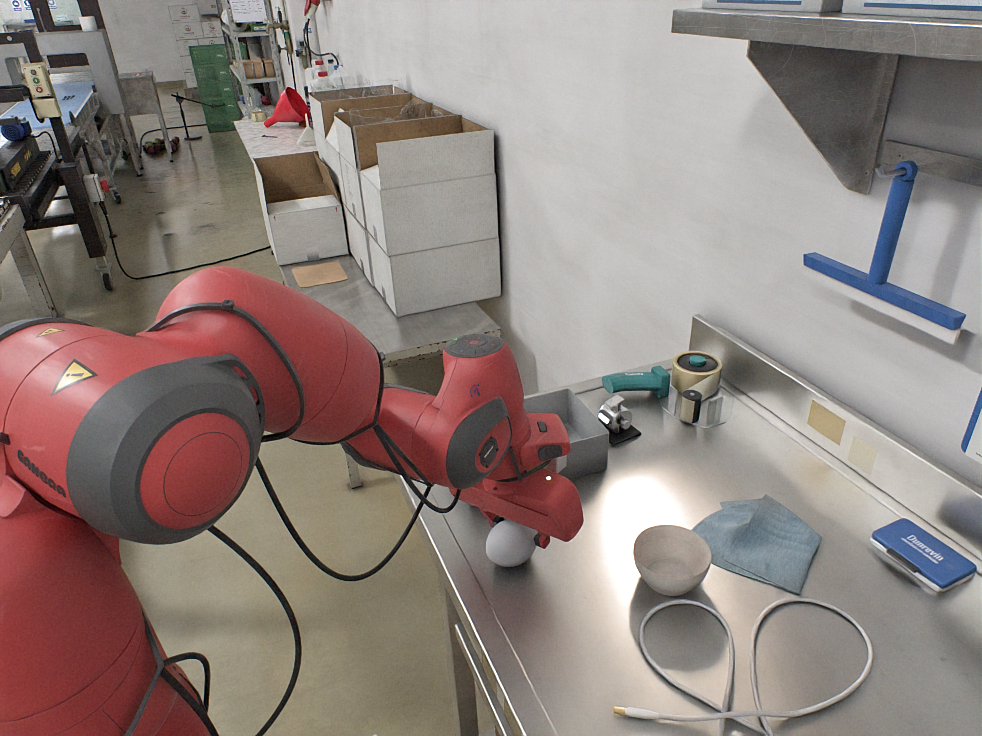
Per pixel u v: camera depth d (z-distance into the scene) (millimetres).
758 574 930
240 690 1710
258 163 2987
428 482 745
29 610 381
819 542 964
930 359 978
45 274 4258
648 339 1659
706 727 750
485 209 2310
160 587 2012
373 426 592
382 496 2326
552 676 811
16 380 397
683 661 822
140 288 4003
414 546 2117
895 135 951
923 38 613
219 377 405
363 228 2533
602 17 1539
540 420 886
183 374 389
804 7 772
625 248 1665
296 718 1639
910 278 978
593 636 857
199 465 375
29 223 3093
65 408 373
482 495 935
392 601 1934
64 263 4415
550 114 1867
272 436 518
